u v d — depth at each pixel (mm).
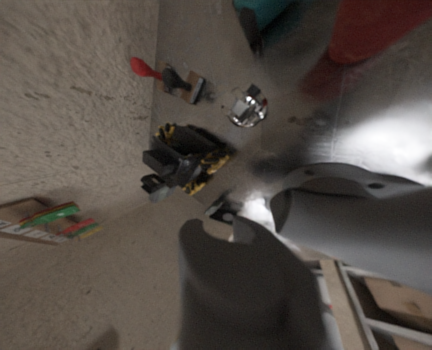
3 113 158
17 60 137
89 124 234
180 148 204
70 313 392
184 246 76
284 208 102
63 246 507
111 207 549
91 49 165
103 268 500
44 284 417
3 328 337
